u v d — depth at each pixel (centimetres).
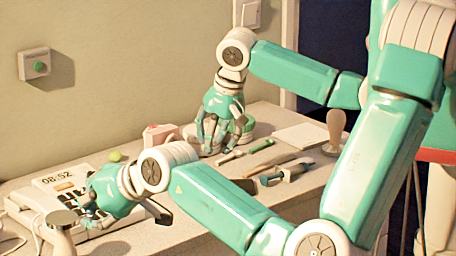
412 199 412.0
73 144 227.8
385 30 133.6
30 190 200.3
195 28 242.1
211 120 201.5
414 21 132.0
